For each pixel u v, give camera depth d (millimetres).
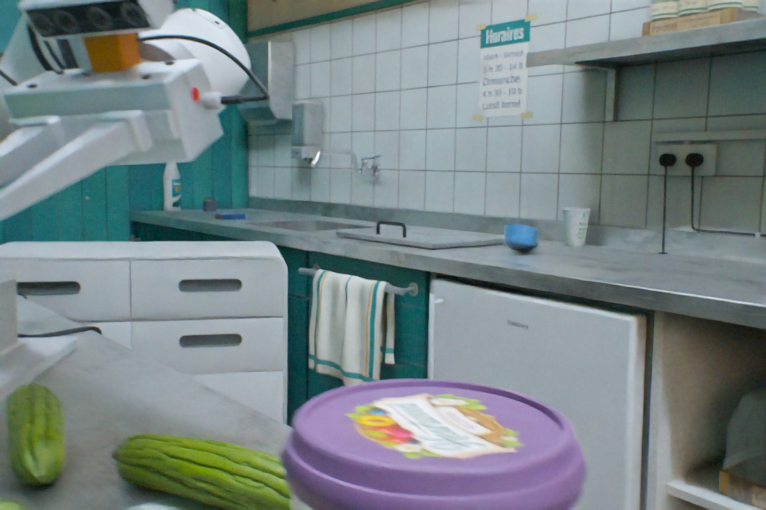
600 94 2238
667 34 1811
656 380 1532
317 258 2384
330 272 2242
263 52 3394
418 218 2858
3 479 520
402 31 2879
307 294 2453
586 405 1619
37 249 2157
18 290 2010
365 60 3057
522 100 2456
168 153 494
